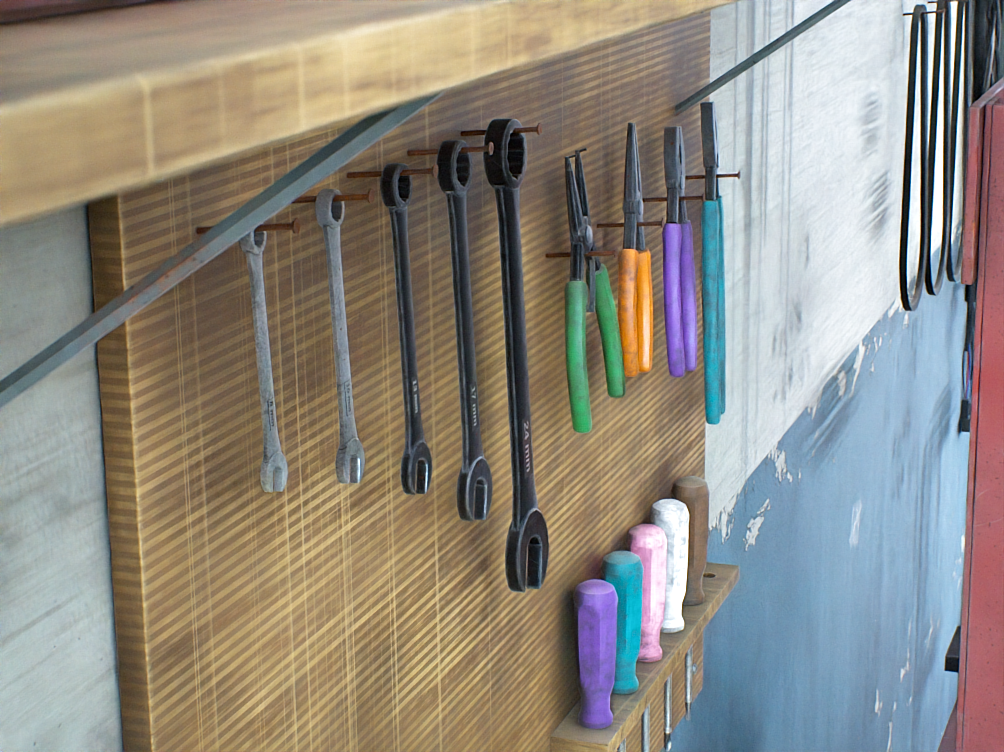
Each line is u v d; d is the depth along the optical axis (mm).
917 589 3063
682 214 1459
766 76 1869
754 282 1886
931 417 3065
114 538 822
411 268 1062
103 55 345
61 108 296
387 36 404
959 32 2877
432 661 1133
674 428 1588
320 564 983
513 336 1122
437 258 1095
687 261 1468
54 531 788
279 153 908
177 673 855
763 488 1990
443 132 1090
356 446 930
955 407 3322
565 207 1294
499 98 1166
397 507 1069
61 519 792
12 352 752
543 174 1249
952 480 3356
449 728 1167
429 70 426
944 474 3256
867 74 2350
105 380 805
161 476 829
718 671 1867
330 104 382
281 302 921
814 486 2236
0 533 753
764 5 1840
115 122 310
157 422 823
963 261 1701
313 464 966
